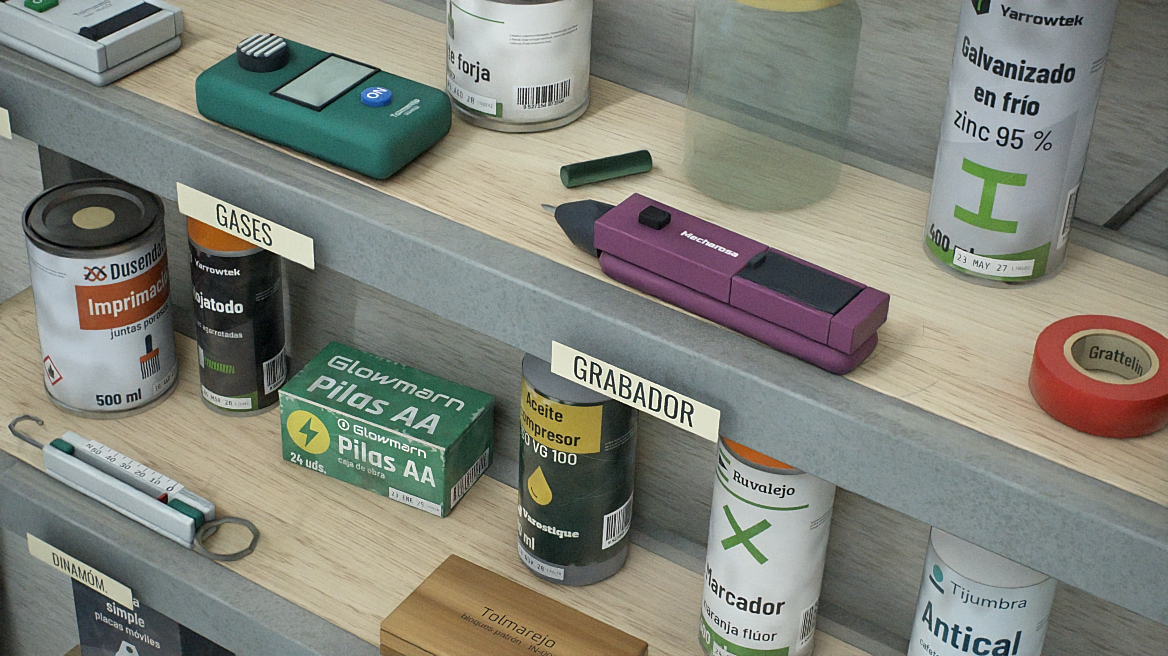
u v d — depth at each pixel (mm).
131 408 1287
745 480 1048
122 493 1199
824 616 1165
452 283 922
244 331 1258
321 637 1134
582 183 960
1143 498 791
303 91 968
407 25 1096
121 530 1200
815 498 1054
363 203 945
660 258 871
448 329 1299
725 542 1080
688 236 876
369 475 1231
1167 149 956
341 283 1337
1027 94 853
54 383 1284
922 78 1013
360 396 1229
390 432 1204
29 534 1215
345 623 1144
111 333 1250
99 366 1262
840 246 932
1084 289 911
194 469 1250
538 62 982
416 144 960
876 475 832
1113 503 787
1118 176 977
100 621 1493
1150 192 943
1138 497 791
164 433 1277
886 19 1009
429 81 1045
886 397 838
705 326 874
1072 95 856
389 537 1206
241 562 1182
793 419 844
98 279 1226
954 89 880
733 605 1097
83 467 1213
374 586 1170
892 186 978
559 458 1121
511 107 995
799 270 859
